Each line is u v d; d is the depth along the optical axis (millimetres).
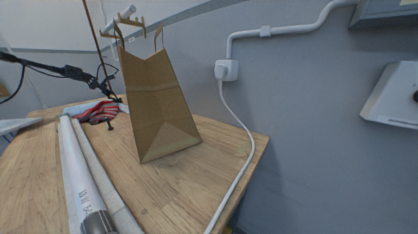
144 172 257
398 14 143
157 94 295
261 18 291
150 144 295
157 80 275
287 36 275
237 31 338
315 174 355
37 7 767
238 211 571
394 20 157
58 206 178
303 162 366
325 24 227
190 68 499
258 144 358
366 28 196
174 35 480
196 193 217
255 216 611
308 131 327
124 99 862
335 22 218
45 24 821
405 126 188
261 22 295
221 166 280
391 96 187
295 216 458
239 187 228
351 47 218
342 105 261
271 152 423
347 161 292
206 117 541
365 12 160
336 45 230
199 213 184
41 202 181
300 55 275
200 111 559
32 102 879
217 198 208
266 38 303
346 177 305
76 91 1094
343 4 193
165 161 291
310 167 358
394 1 141
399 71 172
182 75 541
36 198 187
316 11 227
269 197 505
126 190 215
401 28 173
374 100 207
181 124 331
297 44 270
